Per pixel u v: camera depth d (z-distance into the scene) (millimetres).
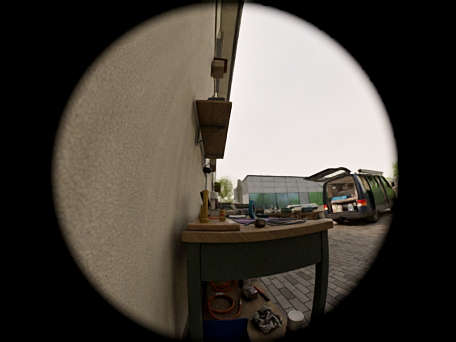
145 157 159
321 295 214
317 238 286
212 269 244
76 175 56
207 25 468
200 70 504
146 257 146
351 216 2616
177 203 316
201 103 448
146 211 162
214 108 476
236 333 278
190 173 478
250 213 692
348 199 2958
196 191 635
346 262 948
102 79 62
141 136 144
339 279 703
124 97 98
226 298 566
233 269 248
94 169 74
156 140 189
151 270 152
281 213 2855
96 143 74
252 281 756
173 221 281
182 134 341
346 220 2890
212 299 547
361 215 2279
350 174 2720
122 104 97
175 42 177
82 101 51
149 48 109
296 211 2264
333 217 3340
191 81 371
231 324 299
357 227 2300
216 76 1115
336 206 3434
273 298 724
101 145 80
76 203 55
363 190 2396
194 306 200
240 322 304
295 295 699
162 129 208
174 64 205
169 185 259
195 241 250
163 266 198
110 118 85
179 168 331
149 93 145
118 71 77
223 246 267
